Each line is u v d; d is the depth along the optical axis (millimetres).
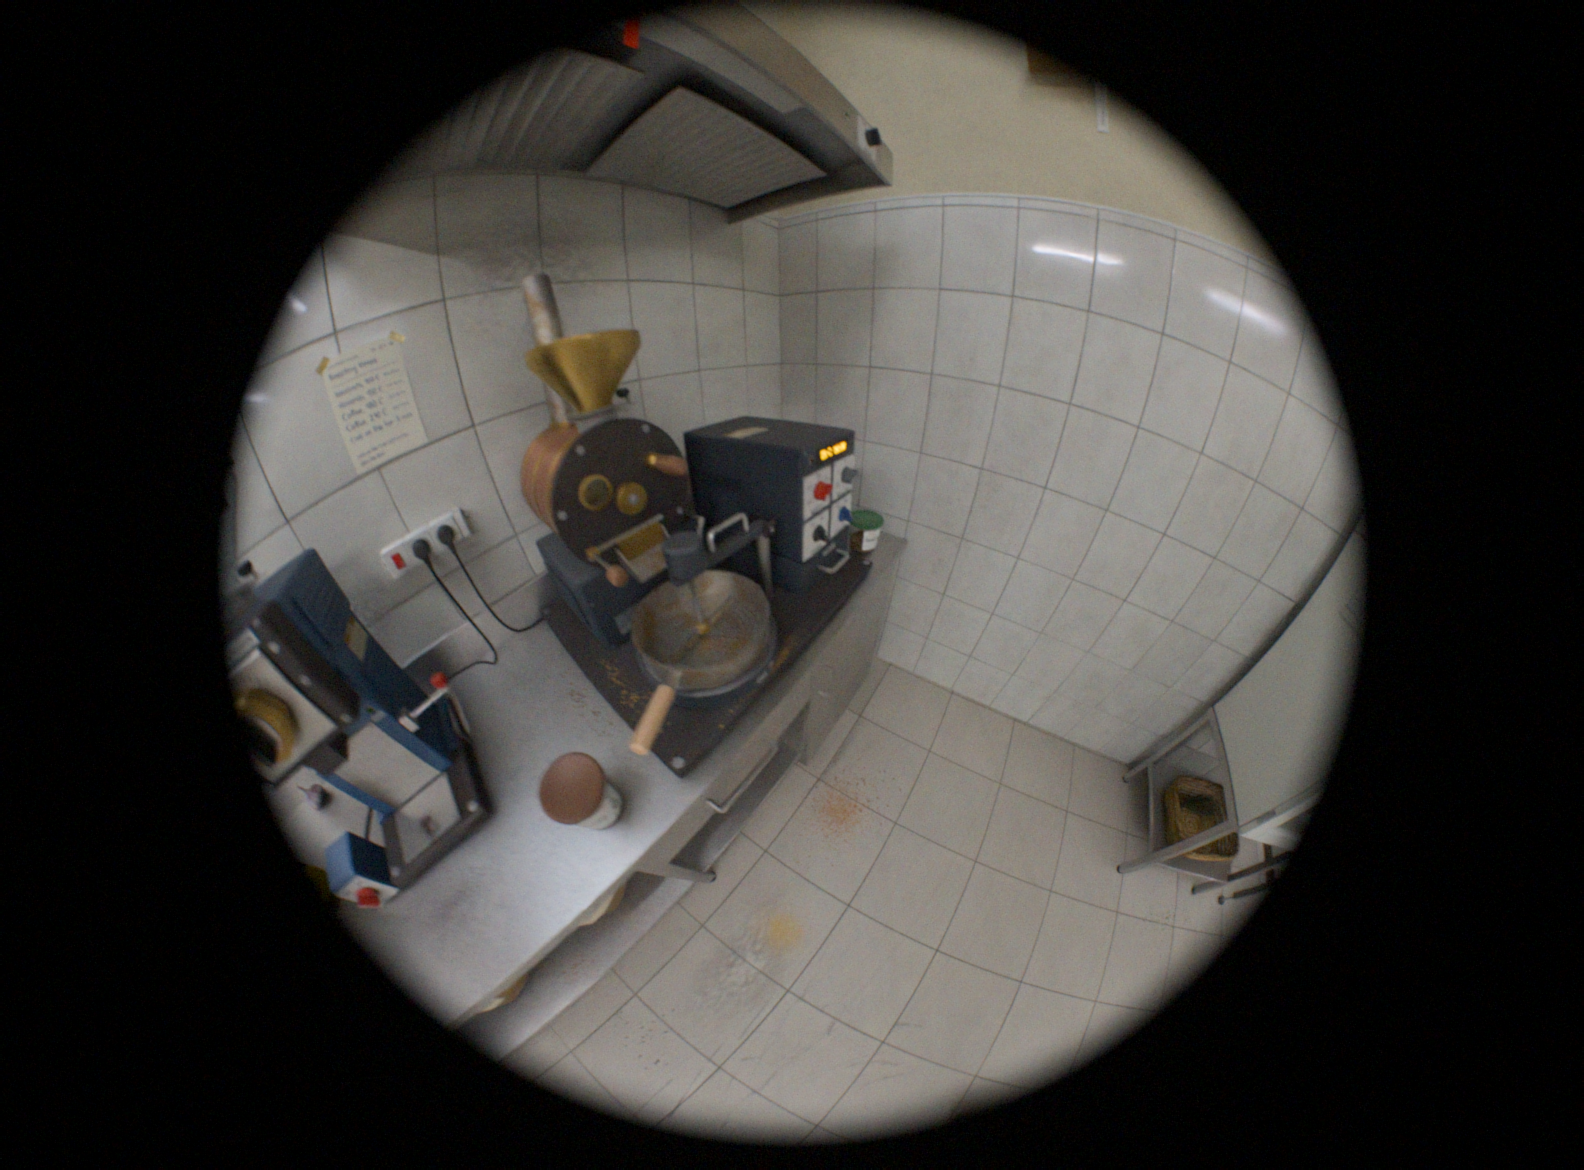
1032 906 602
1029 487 810
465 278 287
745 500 643
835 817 968
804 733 881
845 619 679
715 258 680
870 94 360
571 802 287
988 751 1116
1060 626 928
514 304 386
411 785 256
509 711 460
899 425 964
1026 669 1087
